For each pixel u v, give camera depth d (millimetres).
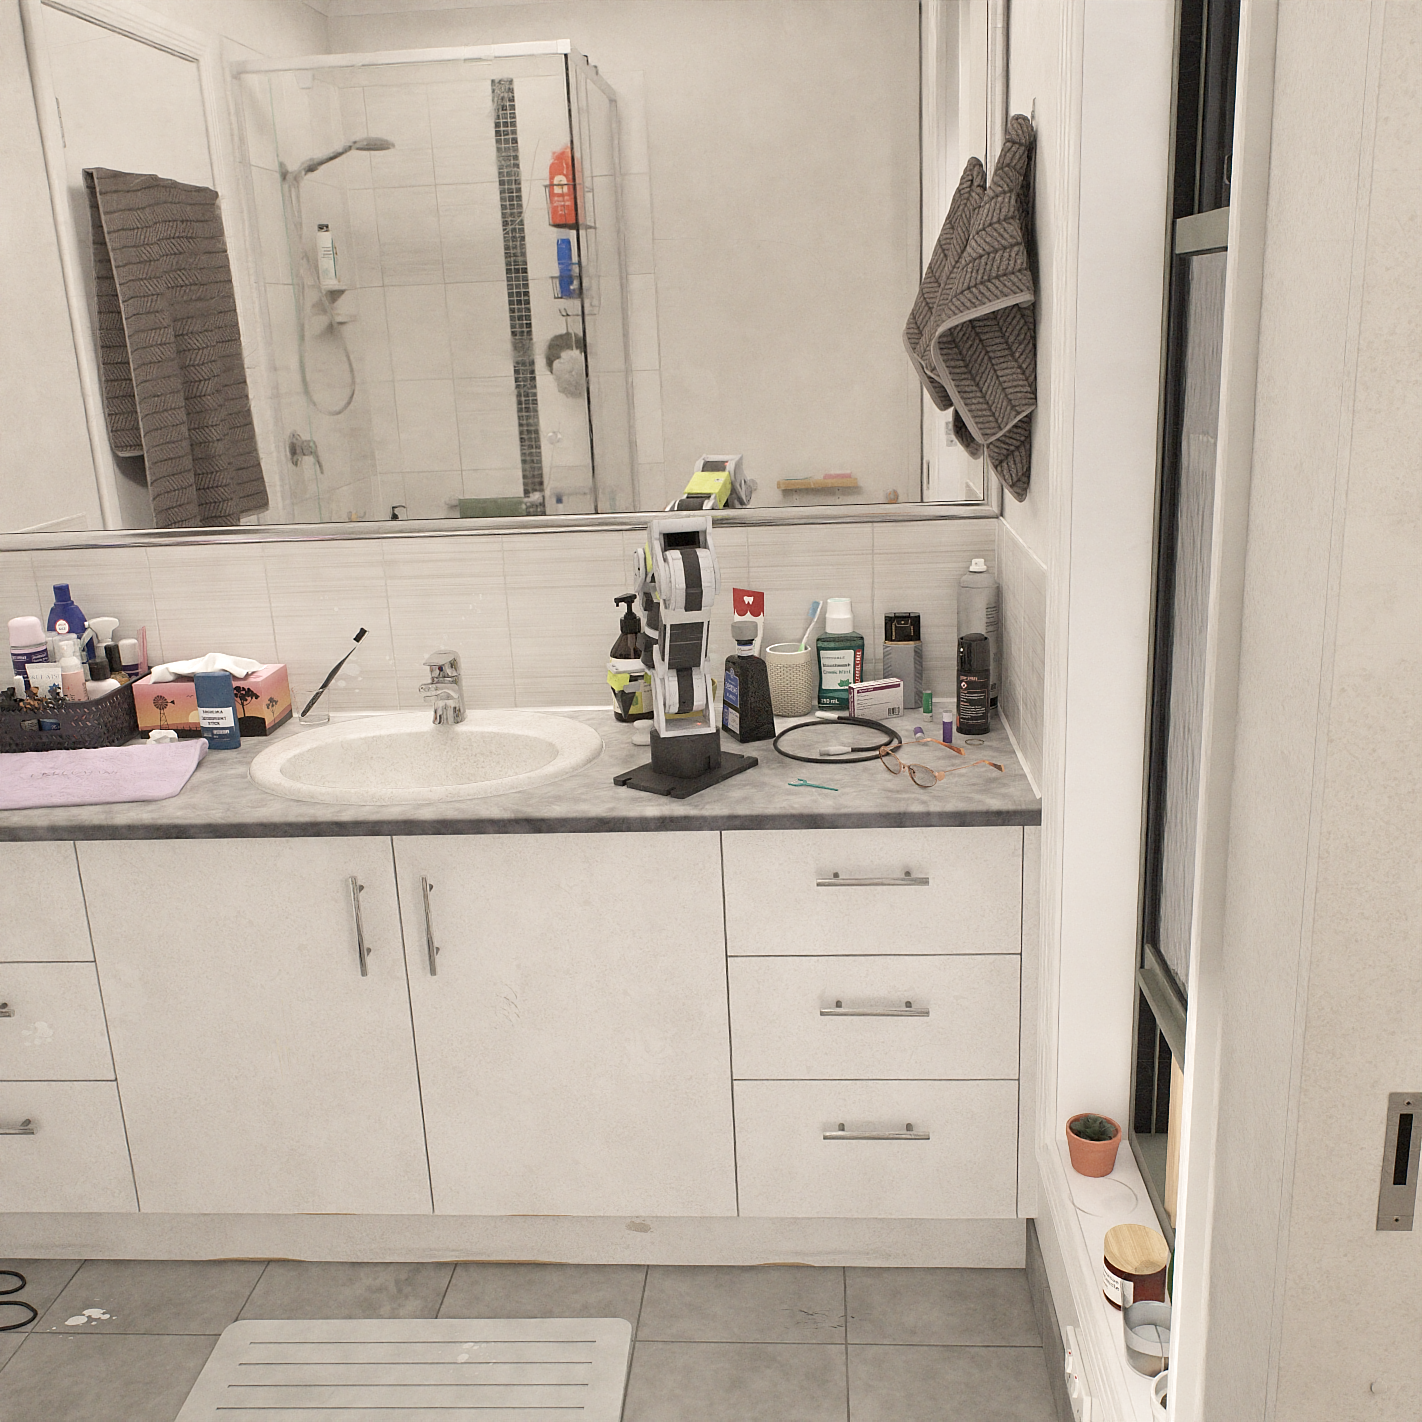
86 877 1982
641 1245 2141
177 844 1957
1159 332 1556
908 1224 2097
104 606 2372
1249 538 948
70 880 1985
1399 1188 884
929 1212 2031
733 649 2313
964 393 1885
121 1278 2174
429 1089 2035
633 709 2256
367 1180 2085
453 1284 2125
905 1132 1968
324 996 2006
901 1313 2021
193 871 1967
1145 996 1655
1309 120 816
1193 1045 1061
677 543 1951
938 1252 2106
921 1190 2022
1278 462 885
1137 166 1511
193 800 1986
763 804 1865
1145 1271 1496
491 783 1954
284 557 2326
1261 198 896
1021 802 1833
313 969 1996
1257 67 876
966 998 1934
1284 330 868
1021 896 1889
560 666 2343
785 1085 1992
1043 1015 1827
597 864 1920
